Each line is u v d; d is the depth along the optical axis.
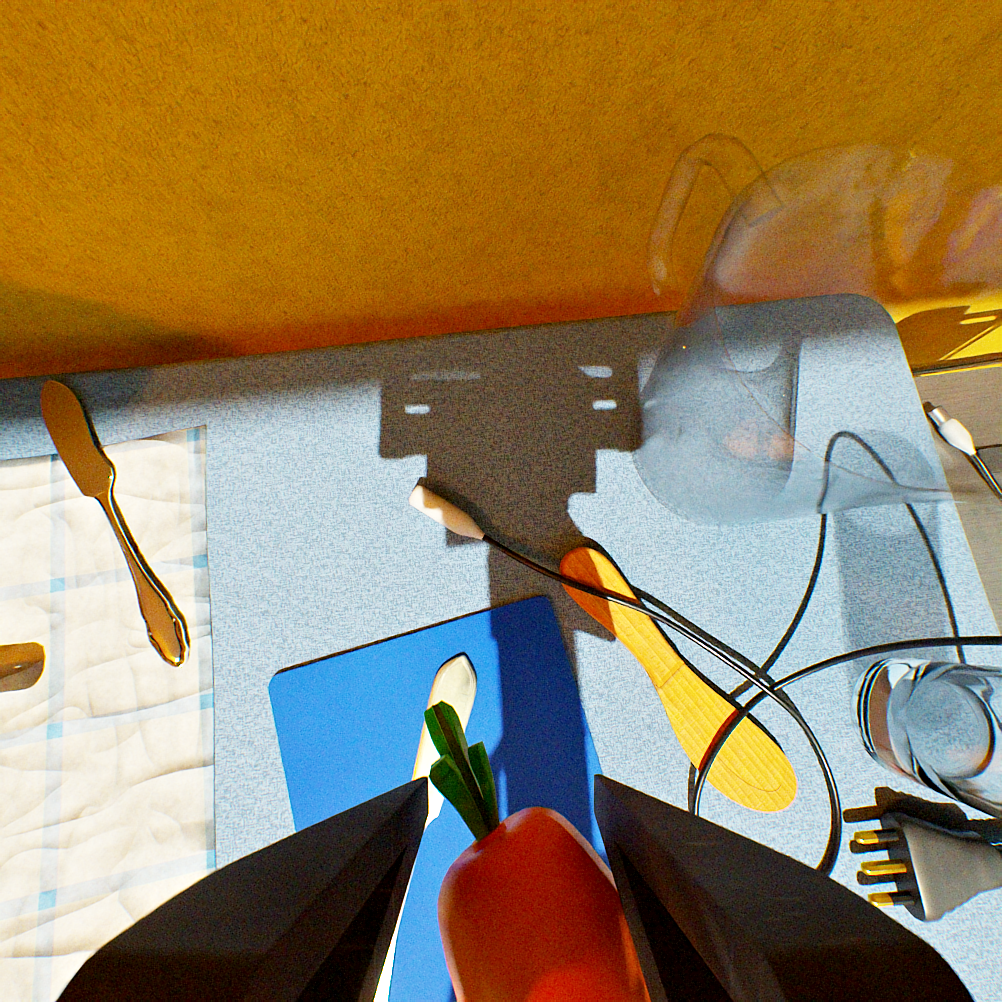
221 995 0.053
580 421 0.293
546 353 0.301
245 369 0.290
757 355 0.307
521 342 0.302
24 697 0.249
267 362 0.292
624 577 0.275
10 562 0.261
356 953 0.090
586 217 0.264
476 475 0.283
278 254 0.258
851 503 0.290
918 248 0.334
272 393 0.288
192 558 0.266
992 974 0.244
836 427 0.300
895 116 0.232
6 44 0.162
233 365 0.290
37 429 0.277
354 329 0.333
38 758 0.243
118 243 0.238
